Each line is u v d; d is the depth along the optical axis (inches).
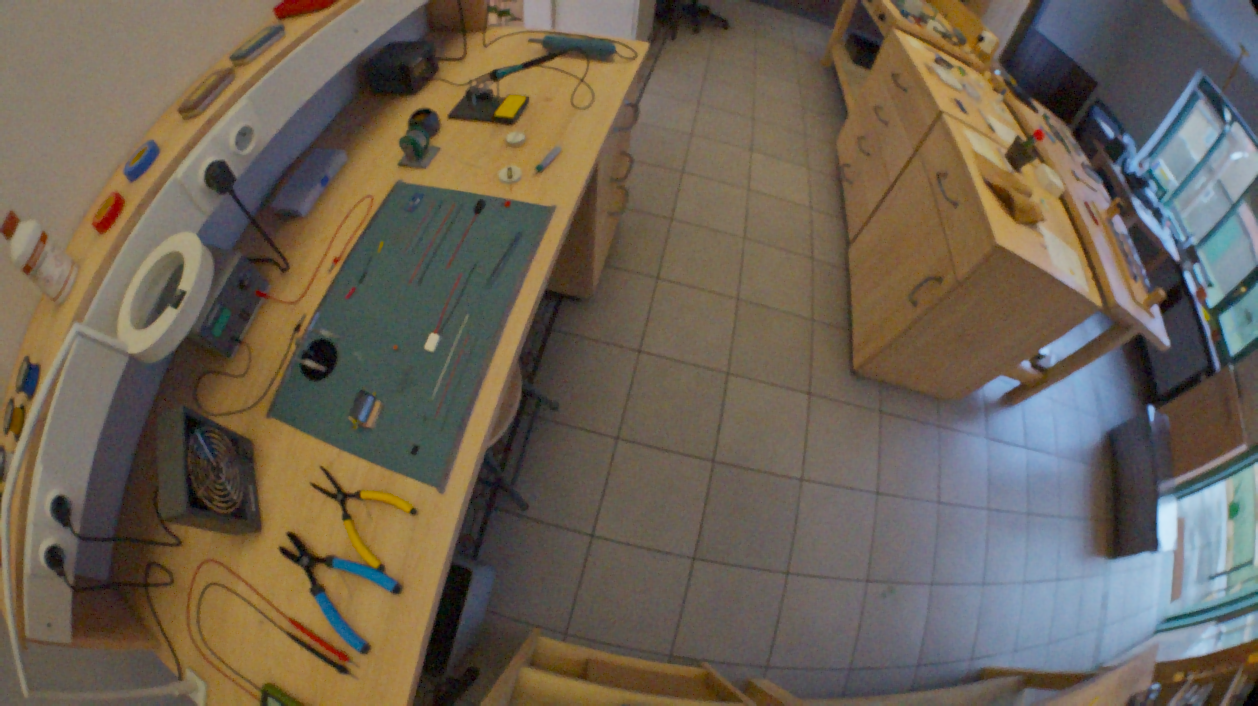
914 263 44.07
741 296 62.05
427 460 20.81
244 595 16.08
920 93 44.10
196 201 15.15
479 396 22.60
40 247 6.72
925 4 61.07
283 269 24.53
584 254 49.34
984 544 46.90
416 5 26.90
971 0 115.69
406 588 17.94
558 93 34.77
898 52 50.14
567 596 43.61
